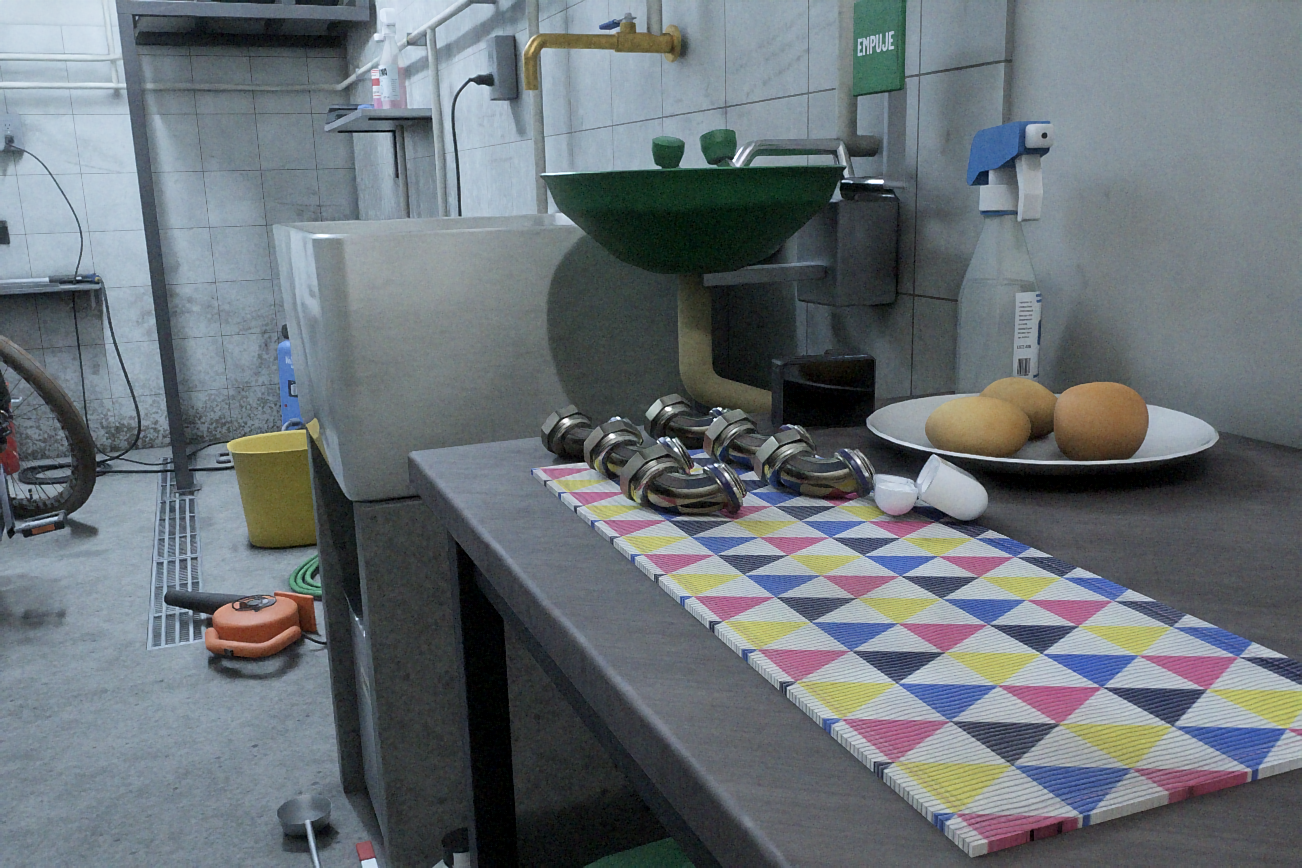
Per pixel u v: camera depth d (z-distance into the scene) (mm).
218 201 4118
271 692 2132
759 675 407
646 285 1240
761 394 1088
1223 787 324
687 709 383
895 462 706
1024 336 835
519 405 1217
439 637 1227
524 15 2102
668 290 1251
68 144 3901
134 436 4170
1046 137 782
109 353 4082
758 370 1383
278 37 4028
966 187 981
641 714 385
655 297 1247
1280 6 697
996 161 829
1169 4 773
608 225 962
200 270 4142
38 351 3994
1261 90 715
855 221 1057
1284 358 721
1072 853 296
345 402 1153
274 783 1802
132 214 4020
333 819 1693
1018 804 313
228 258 4170
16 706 2083
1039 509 599
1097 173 850
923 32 1012
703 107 1444
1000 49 922
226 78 4047
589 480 669
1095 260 862
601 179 923
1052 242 902
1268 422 737
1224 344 762
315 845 1524
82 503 3189
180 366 4182
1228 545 534
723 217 926
